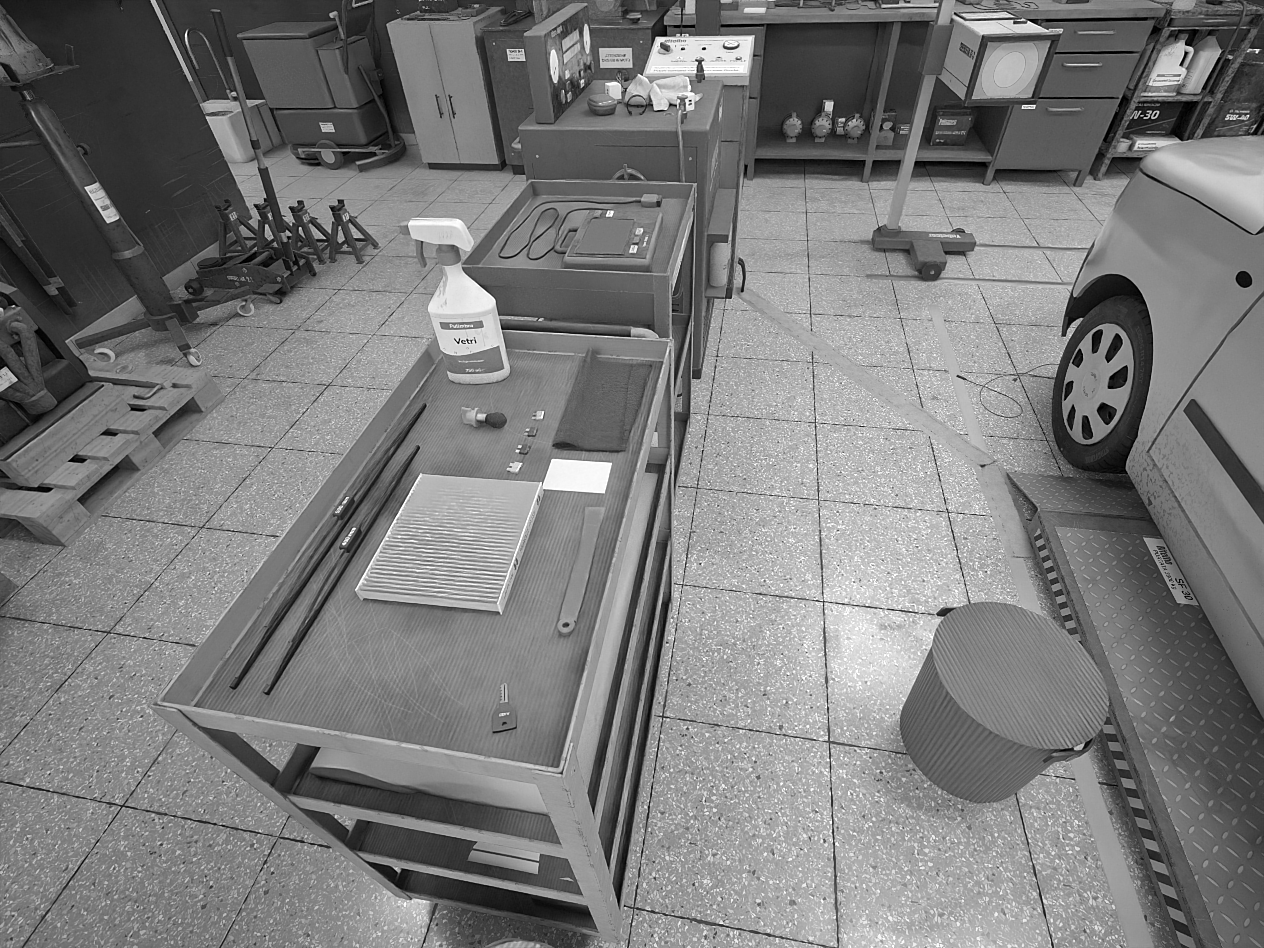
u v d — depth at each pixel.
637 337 1.126
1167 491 1.566
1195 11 3.271
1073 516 1.801
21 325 1.963
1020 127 3.638
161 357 2.816
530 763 0.599
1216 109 3.684
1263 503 1.257
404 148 4.775
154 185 3.143
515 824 0.788
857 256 3.270
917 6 3.419
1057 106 3.538
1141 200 1.780
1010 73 2.379
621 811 0.988
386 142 4.742
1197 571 1.451
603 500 0.847
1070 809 1.345
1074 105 3.521
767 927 1.216
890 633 1.668
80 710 1.599
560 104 1.833
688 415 2.095
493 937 1.222
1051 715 1.156
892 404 2.363
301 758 0.844
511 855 0.983
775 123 4.409
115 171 2.947
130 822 1.400
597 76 3.830
